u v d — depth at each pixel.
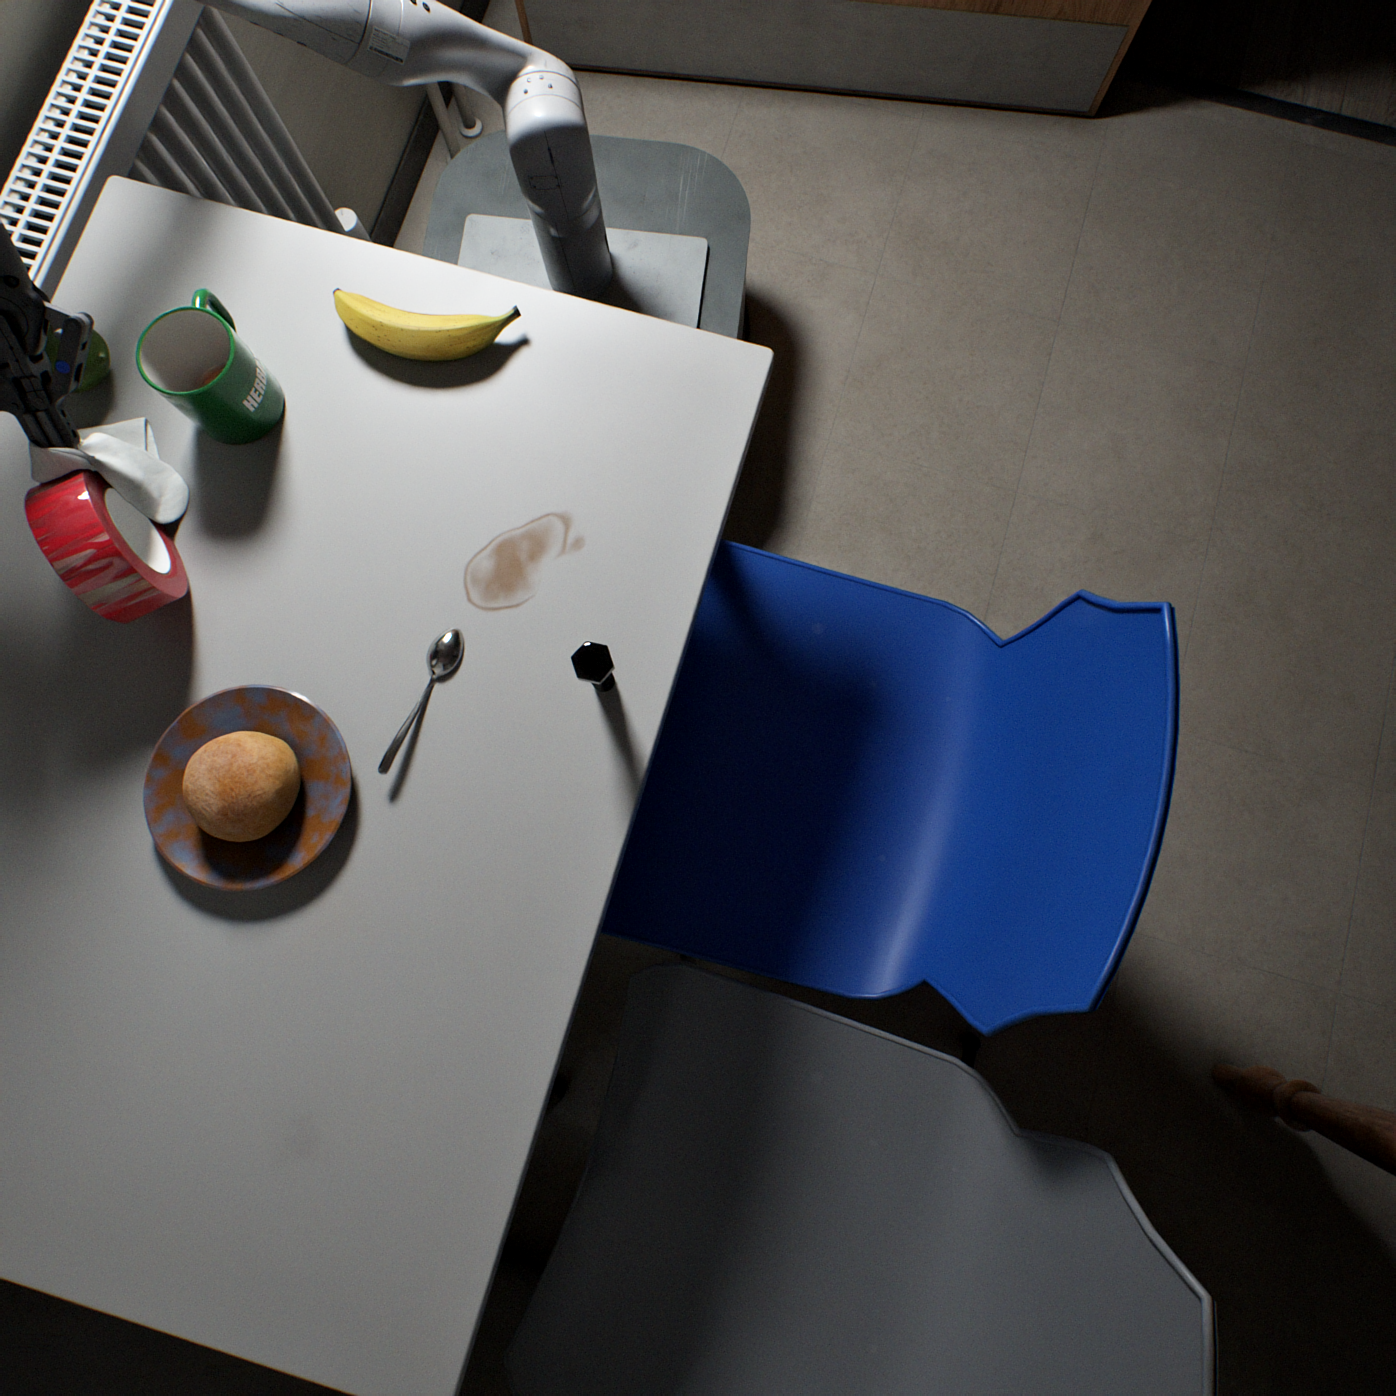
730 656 1.125
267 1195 0.759
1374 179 1.749
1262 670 1.586
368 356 0.888
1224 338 1.693
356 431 0.875
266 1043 0.779
